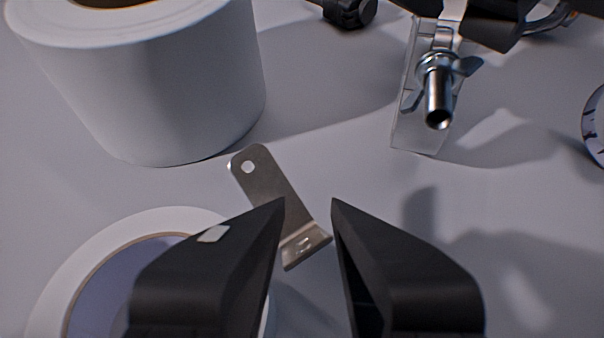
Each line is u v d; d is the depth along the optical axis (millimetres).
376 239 95
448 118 149
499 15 119
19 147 284
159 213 197
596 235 221
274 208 125
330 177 255
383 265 79
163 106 220
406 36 364
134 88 205
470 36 131
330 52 351
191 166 266
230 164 163
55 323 162
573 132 274
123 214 242
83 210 245
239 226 103
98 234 190
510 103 297
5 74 346
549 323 190
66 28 191
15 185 260
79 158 275
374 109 298
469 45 167
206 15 197
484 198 240
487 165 257
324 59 344
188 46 199
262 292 111
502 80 316
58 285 173
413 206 238
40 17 199
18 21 198
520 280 205
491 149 267
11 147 285
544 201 237
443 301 69
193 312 69
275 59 346
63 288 172
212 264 77
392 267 78
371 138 278
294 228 165
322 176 256
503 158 261
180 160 261
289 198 165
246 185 163
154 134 236
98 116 227
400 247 89
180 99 221
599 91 238
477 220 230
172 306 69
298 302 201
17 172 268
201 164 267
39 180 263
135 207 245
